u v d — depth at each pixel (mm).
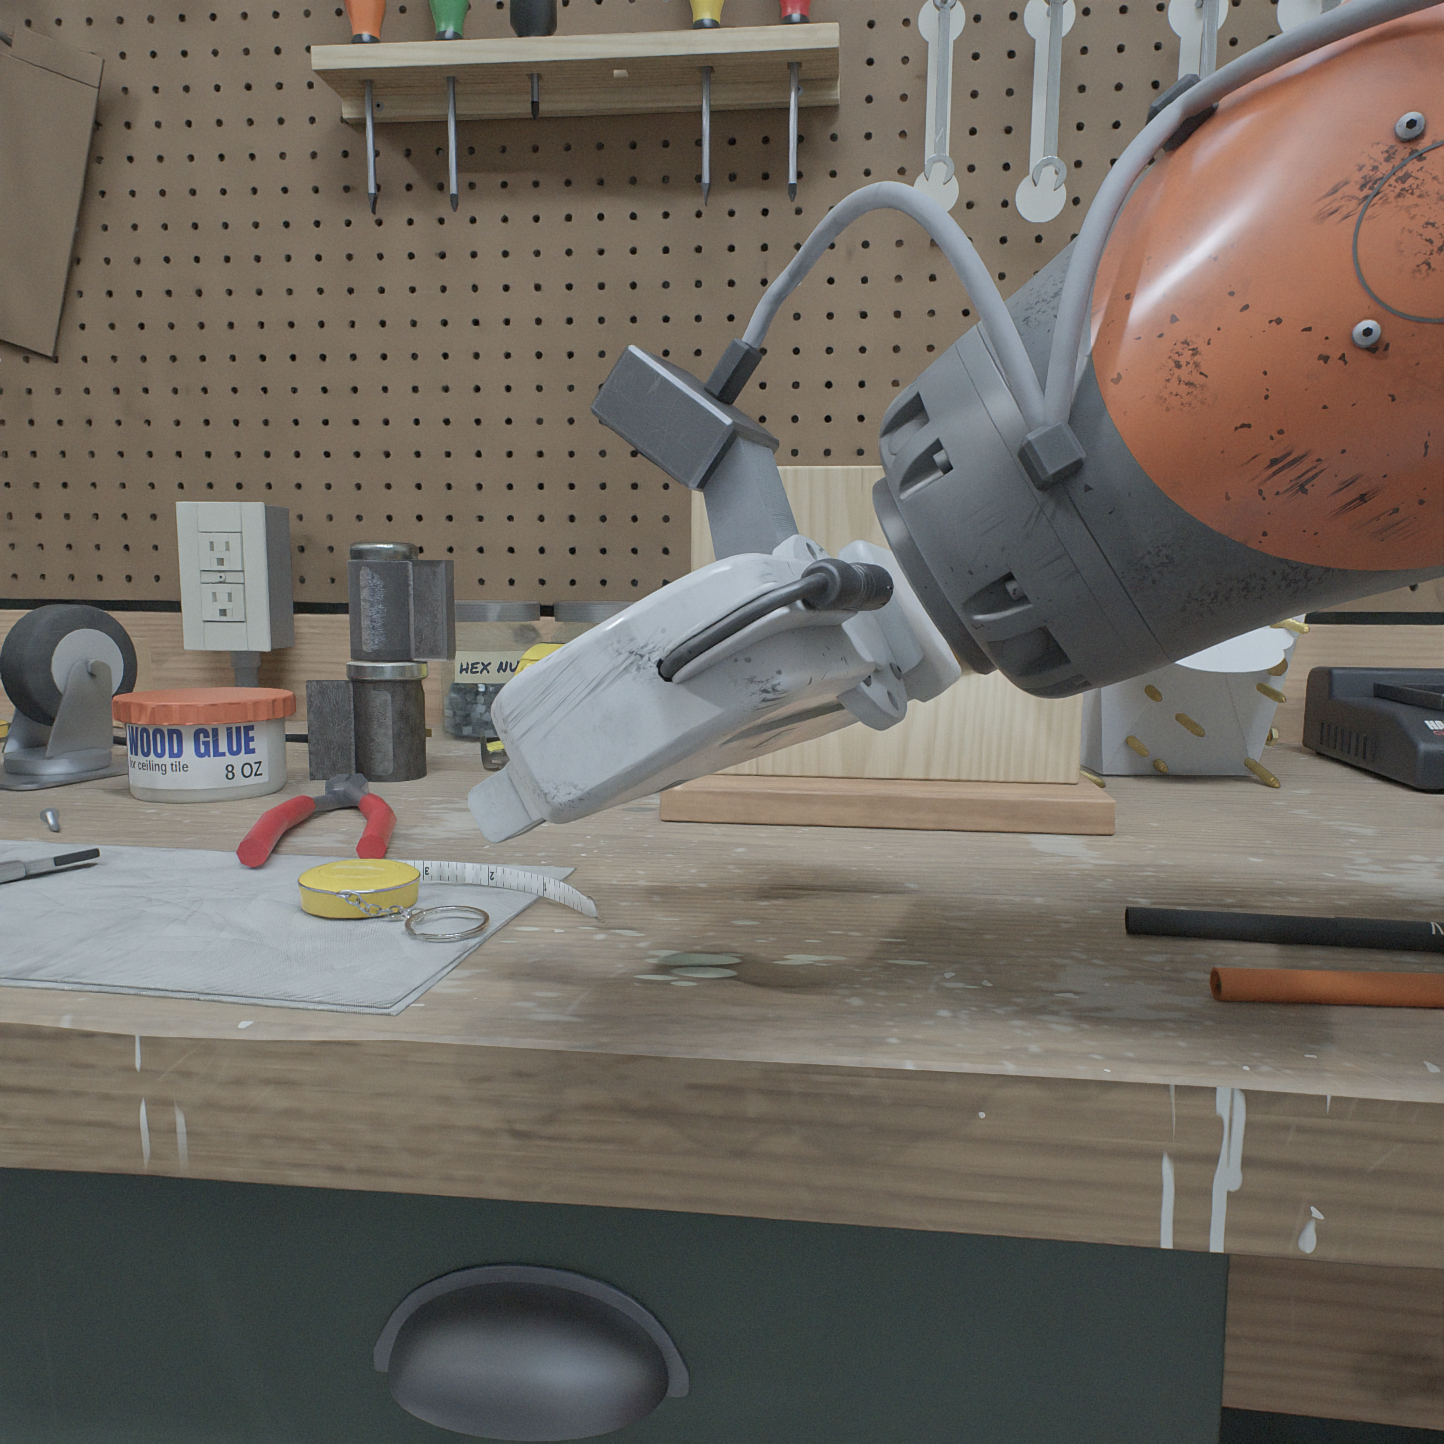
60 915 395
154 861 472
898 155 844
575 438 898
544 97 856
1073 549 259
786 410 876
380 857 470
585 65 813
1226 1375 354
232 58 892
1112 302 251
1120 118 824
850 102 844
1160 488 248
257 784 620
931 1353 350
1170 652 282
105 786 653
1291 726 866
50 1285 383
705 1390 361
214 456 934
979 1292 346
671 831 543
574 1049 294
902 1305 349
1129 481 250
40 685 665
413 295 899
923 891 441
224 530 878
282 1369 377
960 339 292
